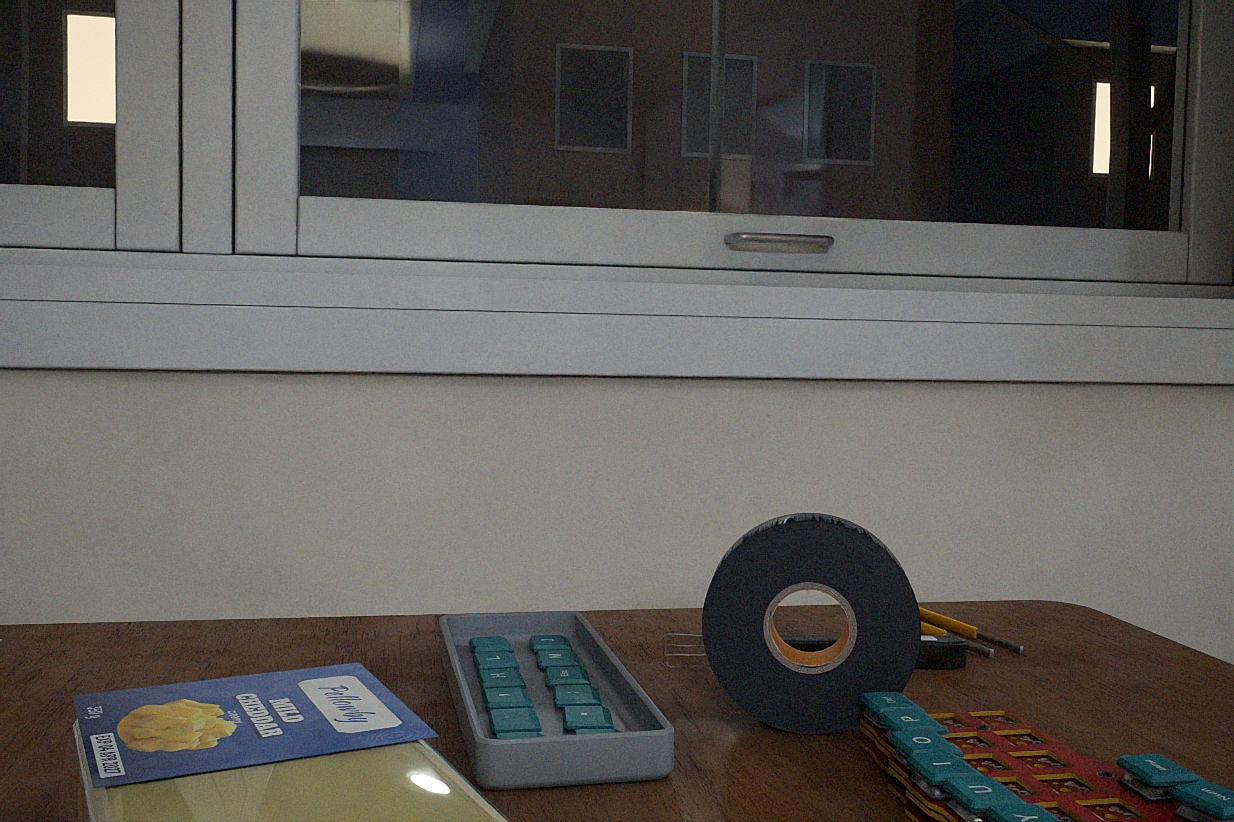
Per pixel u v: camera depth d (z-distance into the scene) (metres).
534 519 0.763
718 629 0.411
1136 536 0.846
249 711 0.297
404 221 0.900
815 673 0.407
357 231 0.894
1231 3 1.020
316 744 0.275
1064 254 1.004
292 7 0.876
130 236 0.864
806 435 0.794
